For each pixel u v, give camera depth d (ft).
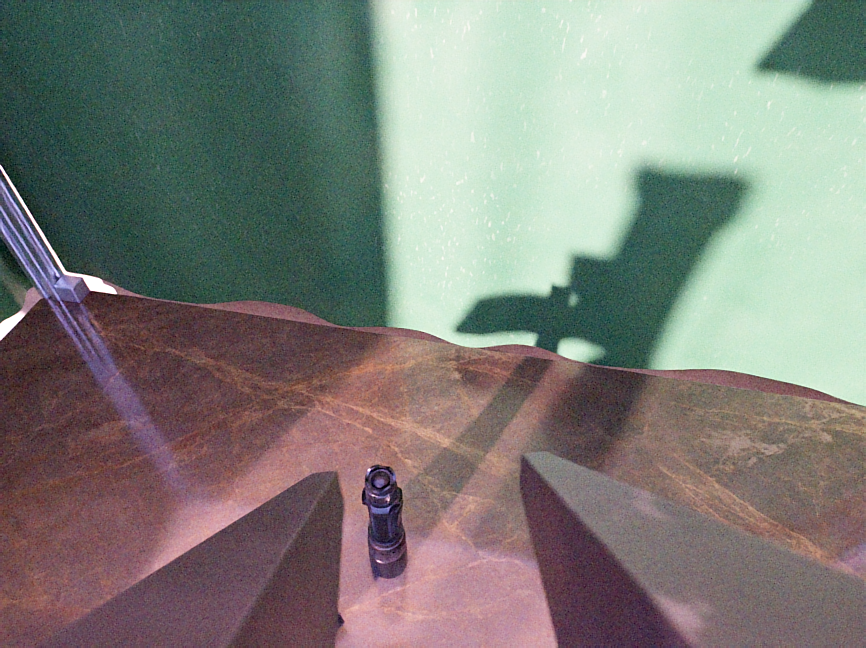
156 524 1.868
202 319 2.516
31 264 2.429
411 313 2.424
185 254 2.383
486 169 1.828
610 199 1.824
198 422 2.144
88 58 1.824
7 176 2.331
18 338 2.422
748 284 2.021
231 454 2.052
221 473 1.999
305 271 2.356
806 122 1.582
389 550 1.617
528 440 2.113
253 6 1.620
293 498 0.322
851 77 1.487
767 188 1.738
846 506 1.950
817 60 1.465
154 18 1.735
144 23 1.746
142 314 2.532
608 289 2.078
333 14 1.603
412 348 2.418
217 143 2.025
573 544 0.263
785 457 2.080
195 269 2.442
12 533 1.839
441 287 2.246
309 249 2.239
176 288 2.531
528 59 1.588
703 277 2.000
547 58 1.586
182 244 2.346
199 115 1.956
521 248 2.070
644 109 1.600
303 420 2.158
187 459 2.035
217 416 2.164
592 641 0.244
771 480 2.014
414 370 2.335
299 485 0.351
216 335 2.452
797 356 2.214
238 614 0.184
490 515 1.908
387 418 2.170
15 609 1.682
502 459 2.056
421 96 1.716
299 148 1.909
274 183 2.079
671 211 1.818
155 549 1.811
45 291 2.566
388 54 1.657
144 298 2.603
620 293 2.080
